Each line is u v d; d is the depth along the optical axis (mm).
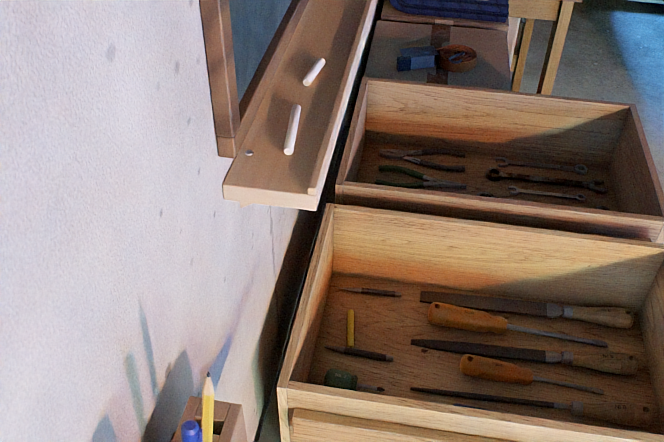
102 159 365
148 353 468
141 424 470
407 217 974
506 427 736
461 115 1271
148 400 479
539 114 1241
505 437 749
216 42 498
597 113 1219
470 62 1558
